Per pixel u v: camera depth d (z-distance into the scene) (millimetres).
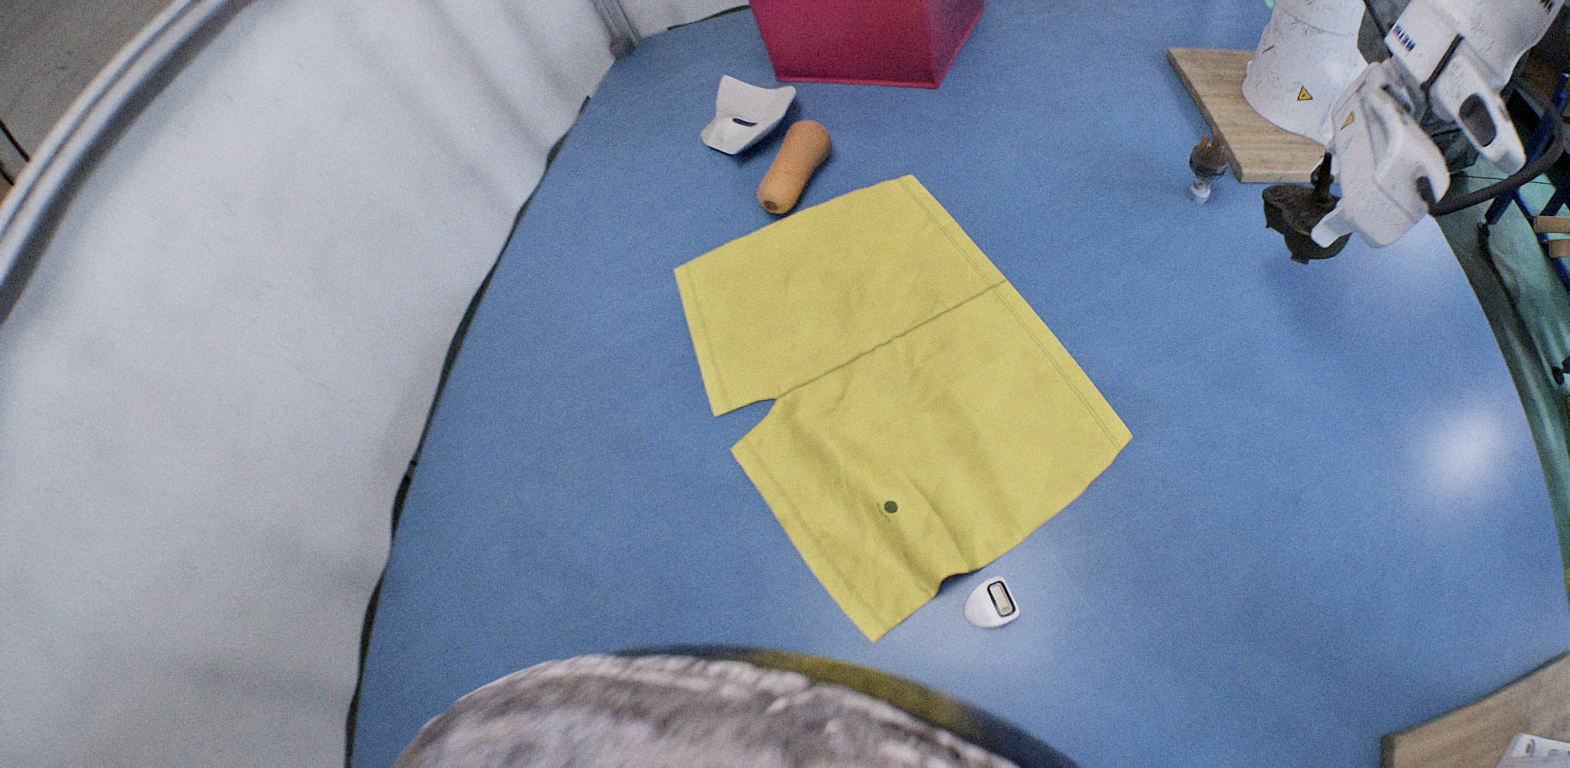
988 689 355
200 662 274
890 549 420
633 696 137
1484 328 348
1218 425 405
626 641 434
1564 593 194
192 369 330
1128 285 495
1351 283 426
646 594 454
